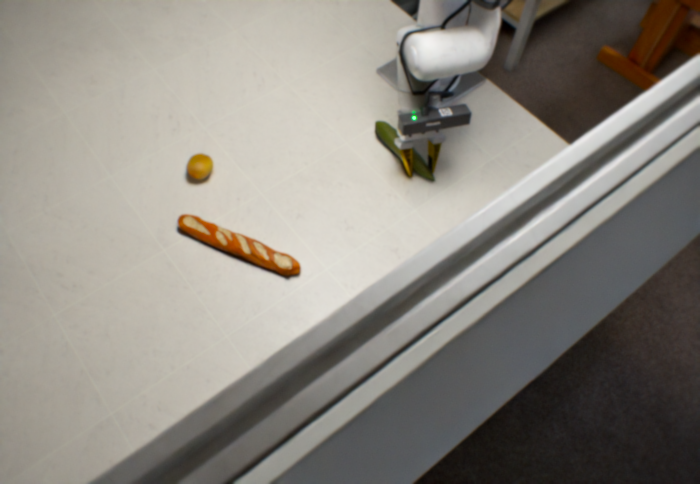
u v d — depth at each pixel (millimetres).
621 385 1806
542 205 177
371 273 1040
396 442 246
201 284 1024
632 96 2427
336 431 138
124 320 987
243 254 1031
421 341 150
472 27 951
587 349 1864
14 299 1003
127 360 952
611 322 1912
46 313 991
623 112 191
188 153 1170
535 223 169
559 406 1770
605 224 170
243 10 1390
